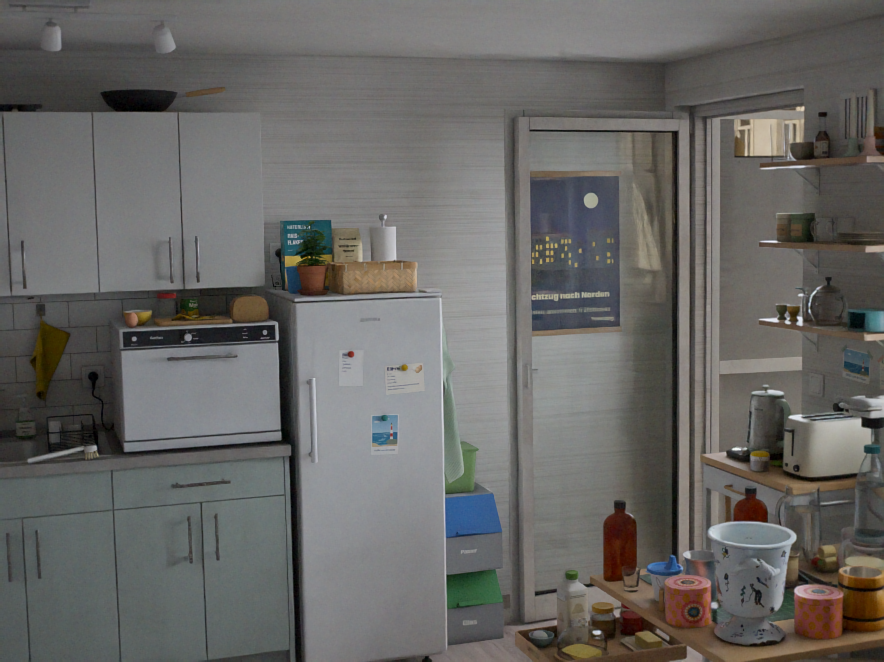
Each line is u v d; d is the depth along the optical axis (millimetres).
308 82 4934
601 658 3437
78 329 4724
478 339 5259
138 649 4329
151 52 4731
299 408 4422
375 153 5047
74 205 4372
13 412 4673
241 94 4854
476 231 5215
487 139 5196
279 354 4688
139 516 4291
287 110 4917
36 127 4309
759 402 4307
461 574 5023
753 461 4128
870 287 4177
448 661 4776
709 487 4372
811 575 3241
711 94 5079
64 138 4342
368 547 4548
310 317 4405
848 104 4216
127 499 4273
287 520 4462
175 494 4325
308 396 4427
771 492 4003
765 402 4296
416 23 4111
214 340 4320
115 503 4261
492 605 4996
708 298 5438
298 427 4430
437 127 5121
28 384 4682
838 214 4323
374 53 4900
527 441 5100
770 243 4378
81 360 4737
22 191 4312
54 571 4215
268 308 4415
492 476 5333
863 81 4158
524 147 4986
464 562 4940
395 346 4515
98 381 4754
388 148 5062
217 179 4524
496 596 5012
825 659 3061
